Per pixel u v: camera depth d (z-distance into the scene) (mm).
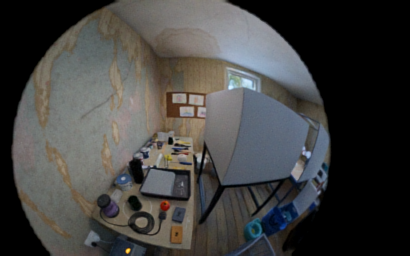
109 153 747
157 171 872
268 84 1199
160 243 368
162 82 1844
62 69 139
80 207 383
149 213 544
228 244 698
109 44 347
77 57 184
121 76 690
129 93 905
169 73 1715
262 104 322
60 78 161
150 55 1107
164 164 1042
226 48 793
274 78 925
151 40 793
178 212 538
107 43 322
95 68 374
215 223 1037
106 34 239
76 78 271
